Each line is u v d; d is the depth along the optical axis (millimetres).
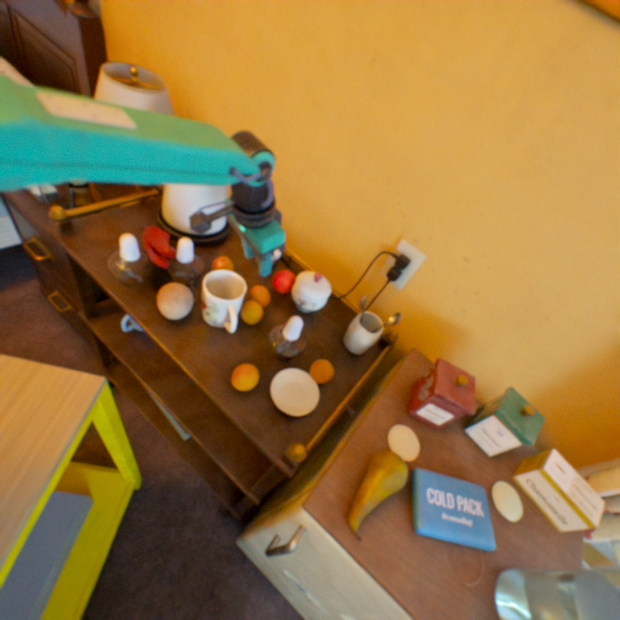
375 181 702
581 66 446
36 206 901
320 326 786
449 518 521
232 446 841
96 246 700
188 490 1138
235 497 1030
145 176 305
